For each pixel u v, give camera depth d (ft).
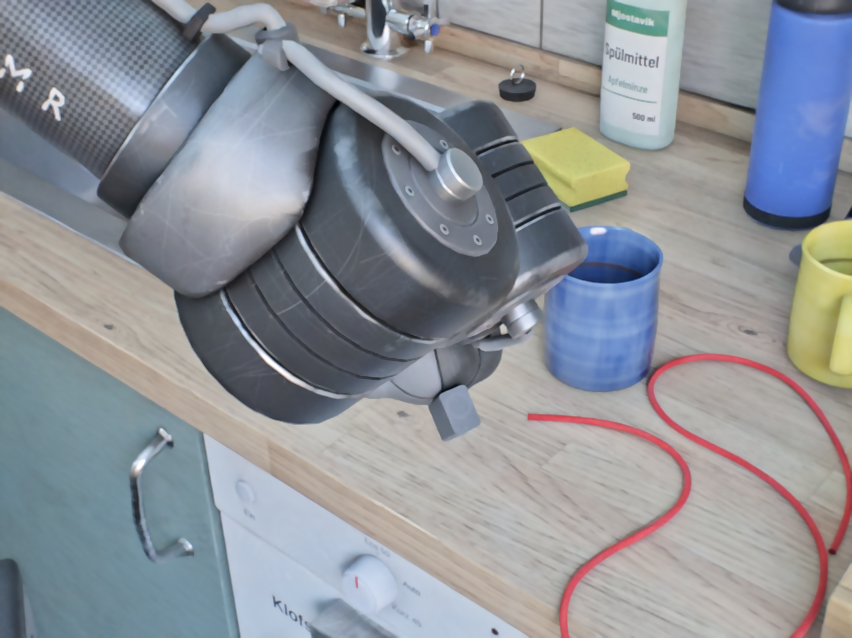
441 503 2.609
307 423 1.338
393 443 2.778
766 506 2.577
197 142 1.140
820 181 3.432
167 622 3.972
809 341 2.880
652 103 3.865
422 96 4.357
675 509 2.554
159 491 3.553
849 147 3.764
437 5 4.698
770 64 3.317
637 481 2.651
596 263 2.999
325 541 3.016
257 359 1.249
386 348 1.229
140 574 3.943
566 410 2.862
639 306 2.783
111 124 1.178
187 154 1.141
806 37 3.196
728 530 2.520
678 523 2.541
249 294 1.225
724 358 2.995
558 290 2.807
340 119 1.186
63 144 1.215
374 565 2.856
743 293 3.257
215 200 1.151
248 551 3.363
